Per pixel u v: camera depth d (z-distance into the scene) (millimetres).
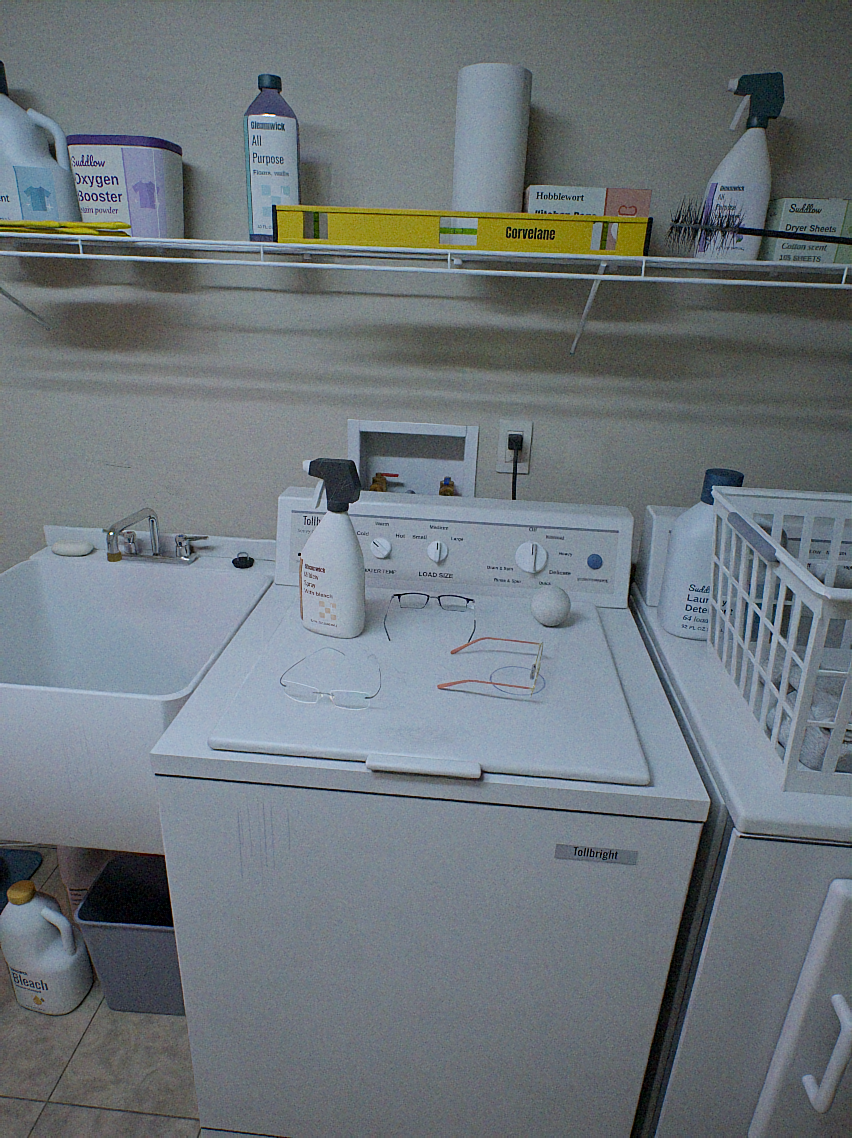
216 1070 1108
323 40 1278
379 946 977
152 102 1338
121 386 1547
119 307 1484
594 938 938
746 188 1195
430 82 1288
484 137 1174
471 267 1398
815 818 821
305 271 1427
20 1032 1471
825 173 1290
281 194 1244
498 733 918
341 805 890
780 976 909
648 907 910
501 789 860
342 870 931
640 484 1531
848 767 857
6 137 1257
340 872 932
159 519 1658
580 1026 1002
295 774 878
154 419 1569
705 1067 983
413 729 919
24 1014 1507
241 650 1134
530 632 1187
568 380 1463
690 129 1282
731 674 1040
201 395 1540
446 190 1351
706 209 1227
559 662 1096
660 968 948
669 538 1334
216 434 1569
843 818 822
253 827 916
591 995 978
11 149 1263
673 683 1123
